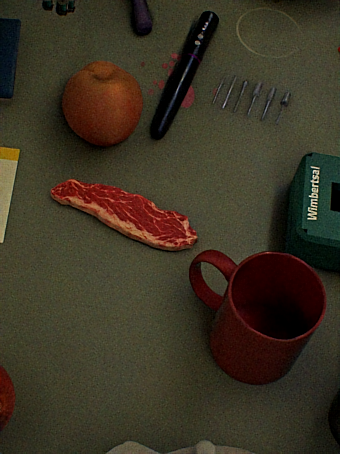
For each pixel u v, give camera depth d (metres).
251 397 0.792
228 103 0.955
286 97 0.960
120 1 1.010
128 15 1.001
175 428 0.770
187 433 0.769
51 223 0.855
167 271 0.845
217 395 0.789
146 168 0.901
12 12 0.982
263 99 0.964
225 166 0.914
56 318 0.807
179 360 0.802
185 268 0.849
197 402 0.784
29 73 0.943
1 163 0.881
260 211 0.892
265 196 0.902
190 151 0.918
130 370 0.791
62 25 0.982
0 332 0.794
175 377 0.793
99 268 0.838
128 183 0.889
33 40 0.966
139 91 0.875
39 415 0.760
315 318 0.757
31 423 0.756
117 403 0.774
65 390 0.774
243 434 0.774
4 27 0.944
